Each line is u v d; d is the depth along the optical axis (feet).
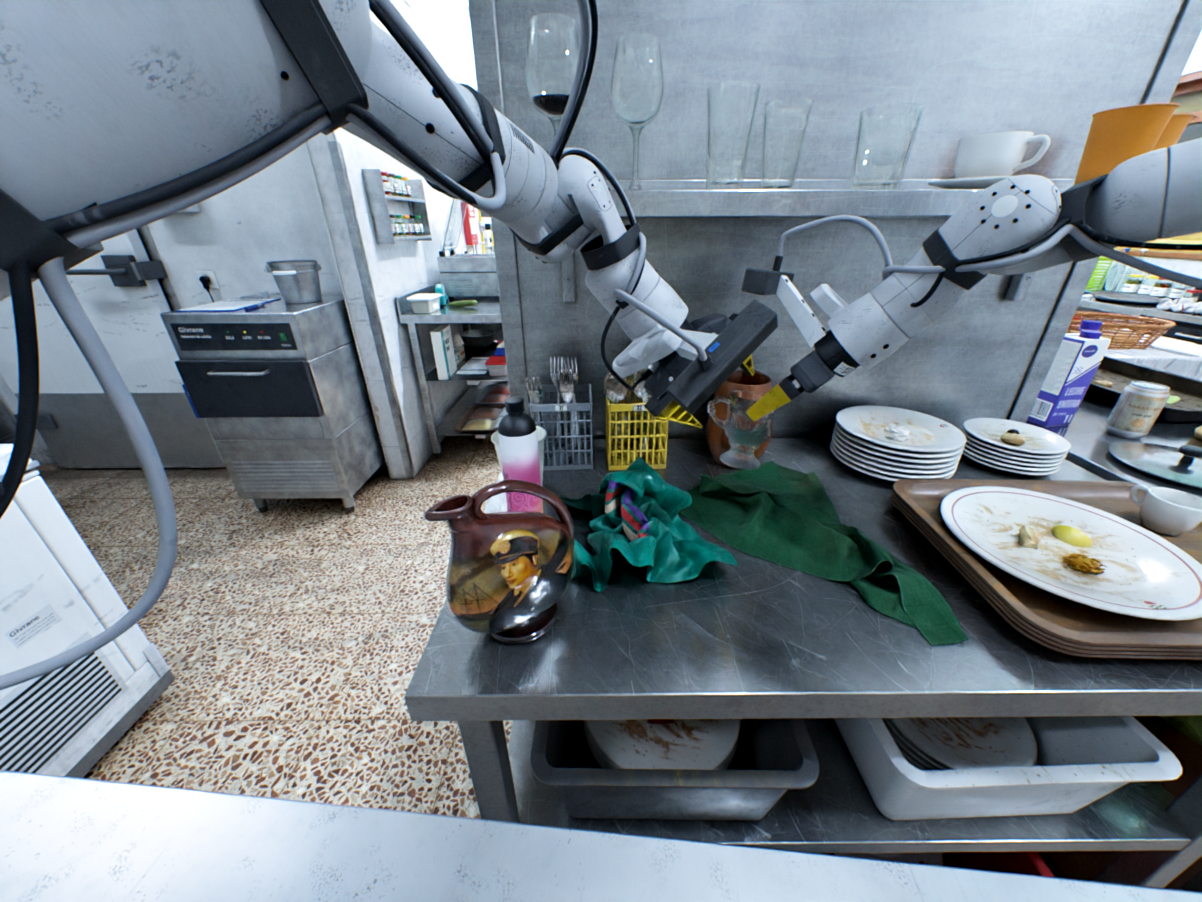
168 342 7.595
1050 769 1.897
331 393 6.670
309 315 6.184
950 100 2.386
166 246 7.179
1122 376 4.479
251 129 0.615
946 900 1.001
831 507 2.371
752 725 2.471
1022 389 3.095
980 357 3.010
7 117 0.462
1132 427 3.157
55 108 0.479
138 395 8.005
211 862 1.064
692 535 2.199
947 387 3.103
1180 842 2.139
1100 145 2.021
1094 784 2.010
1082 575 1.823
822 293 1.776
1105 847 2.156
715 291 2.811
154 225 7.045
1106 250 1.251
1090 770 1.893
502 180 0.967
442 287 8.428
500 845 1.092
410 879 1.036
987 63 2.318
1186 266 10.365
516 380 3.042
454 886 1.025
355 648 5.011
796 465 2.865
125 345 7.613
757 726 2.408
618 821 2.203
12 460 0.588
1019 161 2.011
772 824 2.191
